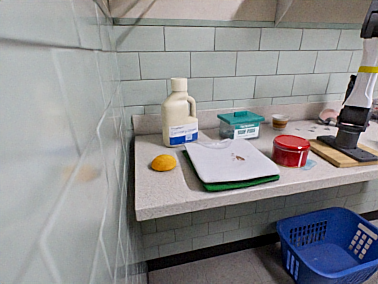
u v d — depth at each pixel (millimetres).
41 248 122
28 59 127
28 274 104
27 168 113
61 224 148
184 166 657
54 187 143
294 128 973
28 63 127
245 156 640
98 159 286
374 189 1497
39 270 114
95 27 377
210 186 525
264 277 1240
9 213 95
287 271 1261
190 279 1234
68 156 175
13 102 107
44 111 141
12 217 97
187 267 1303
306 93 1043
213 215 1223
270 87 983
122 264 387
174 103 727
